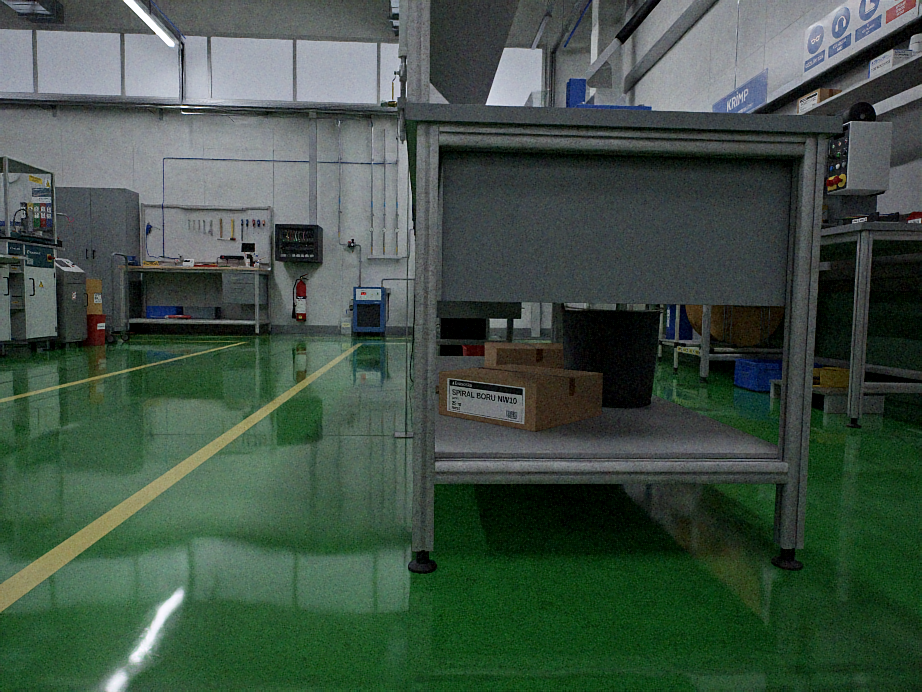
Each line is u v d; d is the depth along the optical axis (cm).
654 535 139.4
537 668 88.1
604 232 120.3
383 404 307.4
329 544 131.4
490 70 252.5
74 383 363.3
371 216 901.0
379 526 142.3
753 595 111.3
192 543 130.8
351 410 289.5
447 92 280.0
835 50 392.9
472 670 87.4
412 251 916.2
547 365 232.0
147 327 903.4
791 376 120.5
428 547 118.5
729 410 305.4
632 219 120.4
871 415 297.5
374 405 304.1
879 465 203.9
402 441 227.9
